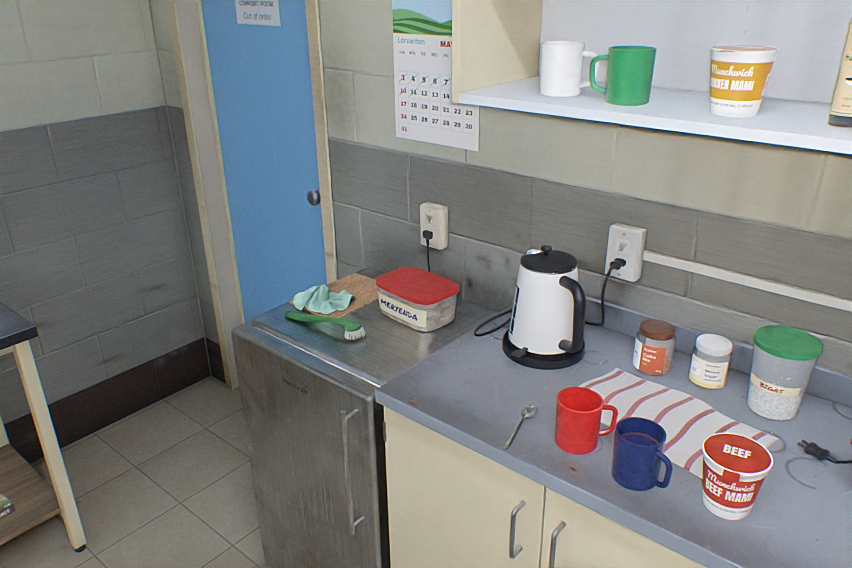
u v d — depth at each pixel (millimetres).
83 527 2249
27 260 2350
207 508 2323
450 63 1681
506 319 1665
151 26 2470
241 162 2526
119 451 2605
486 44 1350
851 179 1212
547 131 1573
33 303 2403
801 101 1203
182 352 2937
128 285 2663
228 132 2517
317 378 1542
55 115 2298
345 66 1920
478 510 1337
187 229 2799
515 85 1404
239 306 2844
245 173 2533
